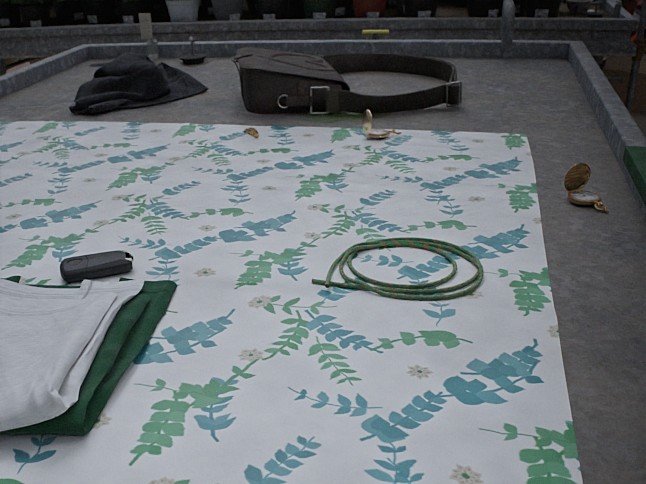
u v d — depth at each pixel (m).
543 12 2.633
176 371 0.594
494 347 0.594
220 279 0.731
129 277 0.749
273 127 1.213
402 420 0.520
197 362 0.604
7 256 0.819
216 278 0.734
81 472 0.495
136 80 1.415
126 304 0.671
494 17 2.604
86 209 0.931
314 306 0.667
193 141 1.170
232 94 1.450
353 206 0.881
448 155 1.031
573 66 1.480
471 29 2.632
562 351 0.584
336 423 0.522
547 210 0.838
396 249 0.769
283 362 0.595
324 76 1.267
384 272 0.724
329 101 1.254
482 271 0.698
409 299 0.666
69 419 0.520
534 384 0.546
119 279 0.728
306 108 1.284
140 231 0.857
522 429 0.502
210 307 0.683
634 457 0.470
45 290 0.725
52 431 0.522
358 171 0.993
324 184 0.952
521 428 0.503
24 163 1.128
